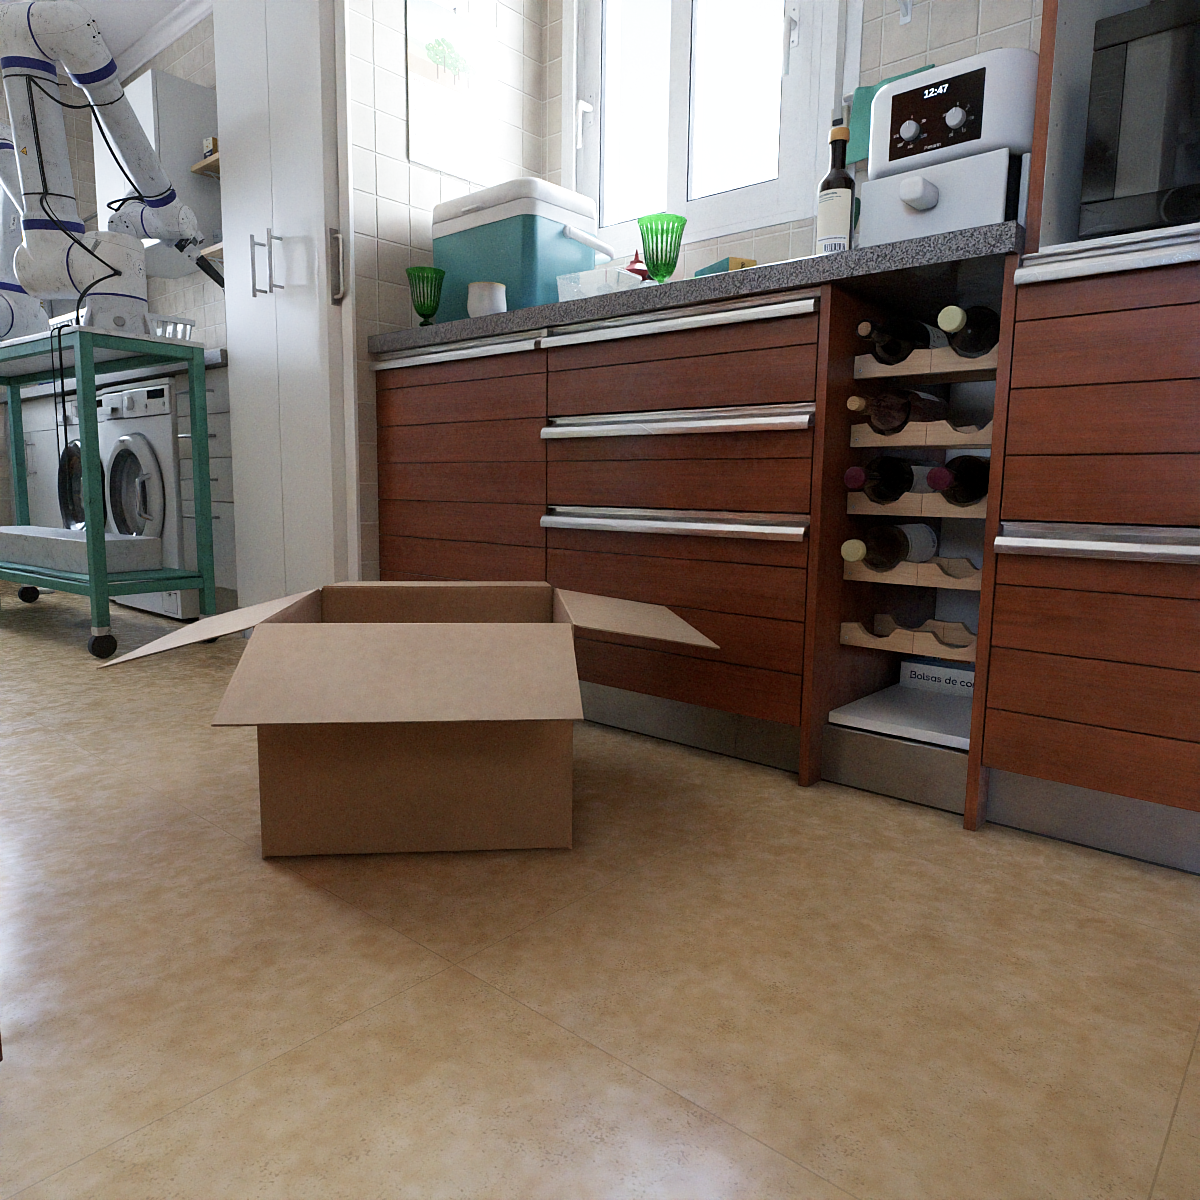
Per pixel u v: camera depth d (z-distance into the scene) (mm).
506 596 1550
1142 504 1095
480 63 2305
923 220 1404
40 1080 723
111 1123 676
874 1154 654
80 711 1871
